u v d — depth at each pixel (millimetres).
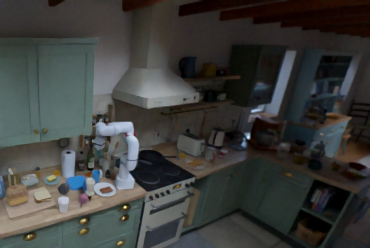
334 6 1365
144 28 1688
